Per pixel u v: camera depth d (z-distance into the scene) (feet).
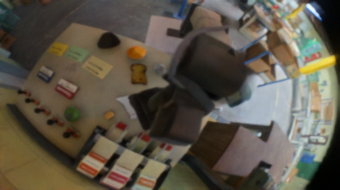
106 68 1.541
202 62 0.289
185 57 0.328
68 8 5.750
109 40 1.371
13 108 1.379
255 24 3.708
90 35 1.669
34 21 5.874
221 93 0.336
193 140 0.332
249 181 1.012
